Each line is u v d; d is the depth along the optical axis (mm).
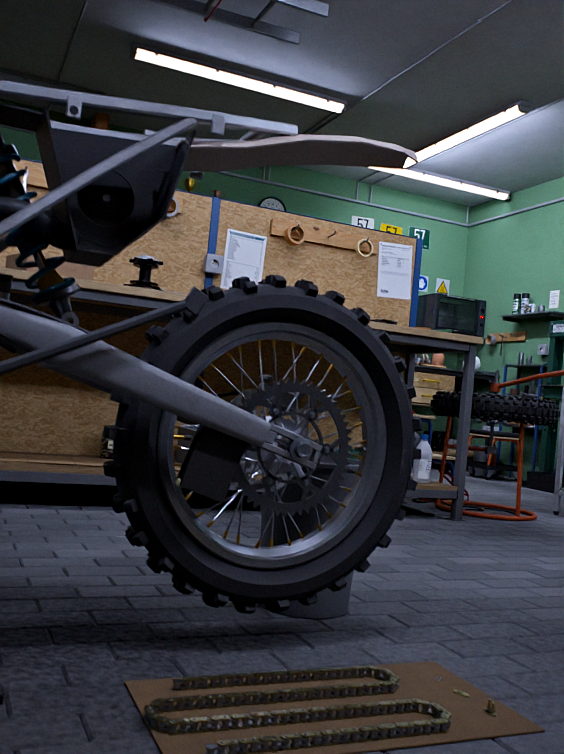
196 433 1357
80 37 4616
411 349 4044
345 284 3971
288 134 1431
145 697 1192
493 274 7092
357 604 1889
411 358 4059
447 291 7422
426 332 3458
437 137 5731
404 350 4041
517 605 2032
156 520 1348
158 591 1857
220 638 1529
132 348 3526
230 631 1579
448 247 7425
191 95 5361
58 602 1669
